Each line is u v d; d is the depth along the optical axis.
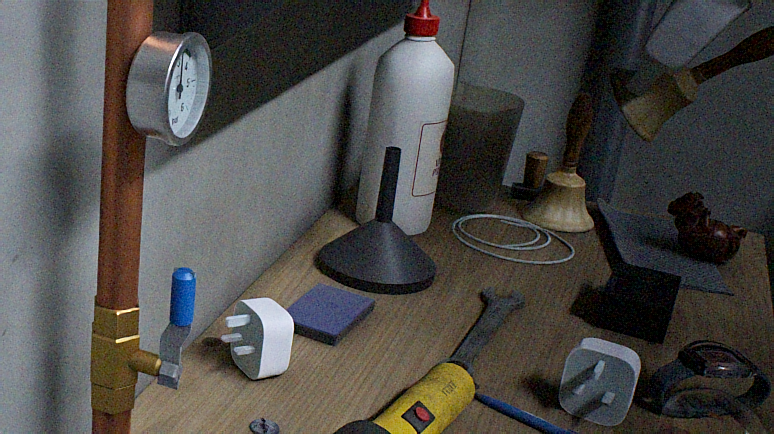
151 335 0.833
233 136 0.903
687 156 1.708
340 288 1.033
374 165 1.152
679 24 0.889
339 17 1.114
